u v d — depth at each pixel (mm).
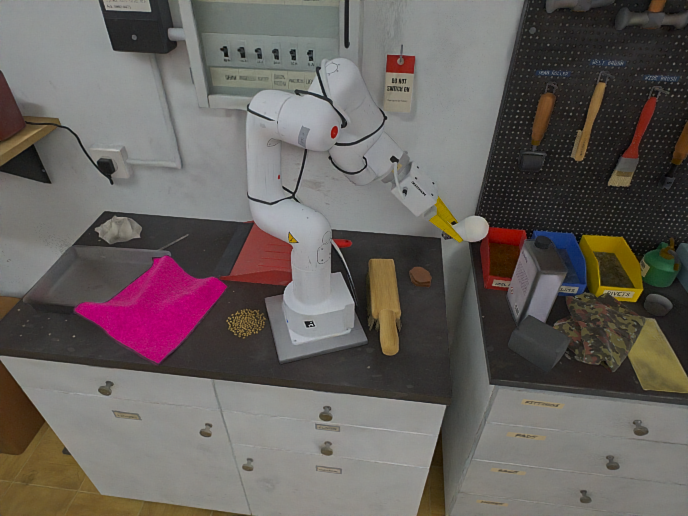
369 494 1233
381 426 1011
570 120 1017
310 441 1091
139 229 1280
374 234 1286
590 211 1154
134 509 1513
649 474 1072
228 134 1173
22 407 1620
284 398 987
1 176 1349
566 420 977
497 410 985
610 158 1061
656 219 1146
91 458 1303
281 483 1256
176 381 996
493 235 1203
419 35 972
